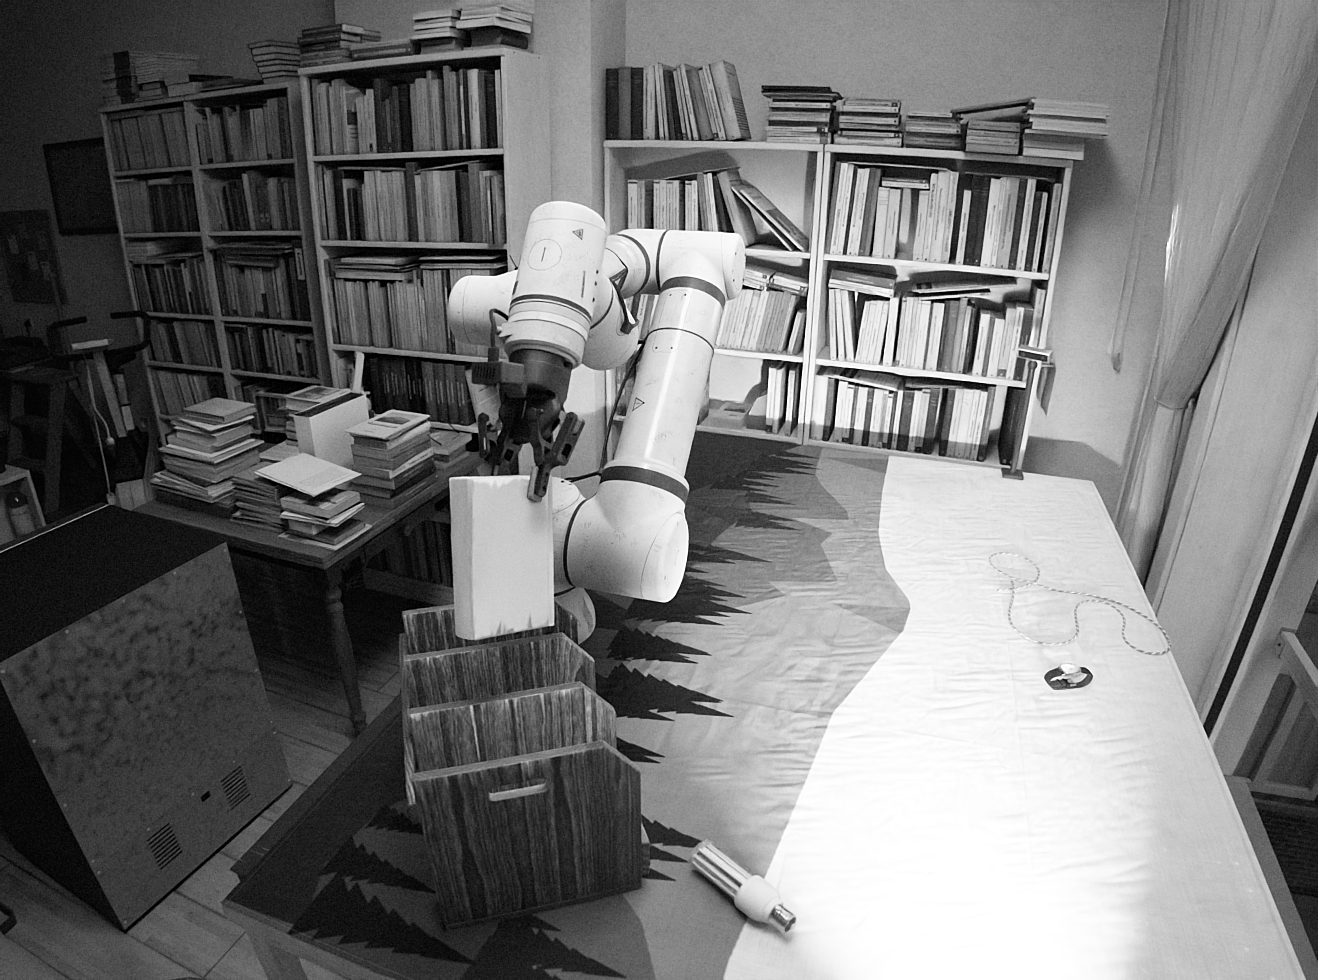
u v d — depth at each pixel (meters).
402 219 2.496
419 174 2.445
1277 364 1.726
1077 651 1.416
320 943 0.842
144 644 1.631
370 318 2.718
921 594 1.613
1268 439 1.795
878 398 2.580
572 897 0.910
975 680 1.341
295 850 0.968
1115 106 2.200
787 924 0.860
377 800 1.063
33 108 3.655
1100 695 1.292
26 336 4.166
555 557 1.327
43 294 4.145
